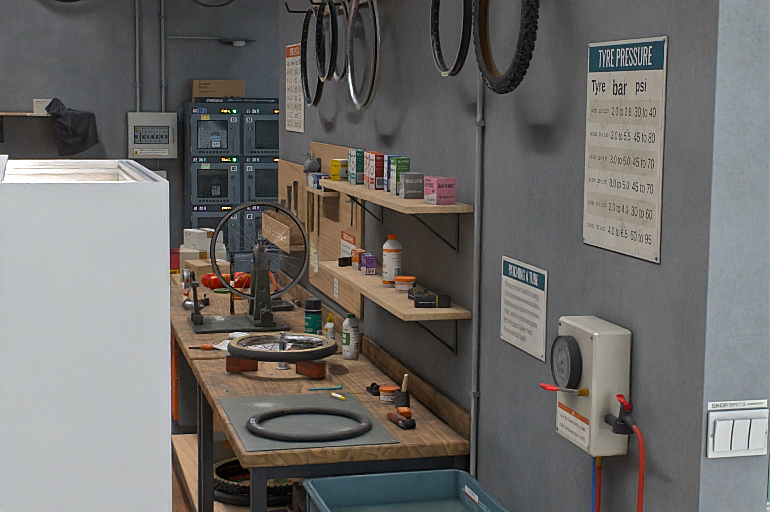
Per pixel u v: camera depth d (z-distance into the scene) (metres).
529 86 3.222
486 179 3.554
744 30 2.323
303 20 5.616
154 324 3.125
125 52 11.490
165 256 3.113
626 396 2.683
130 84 11.532
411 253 4.312
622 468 2.736
